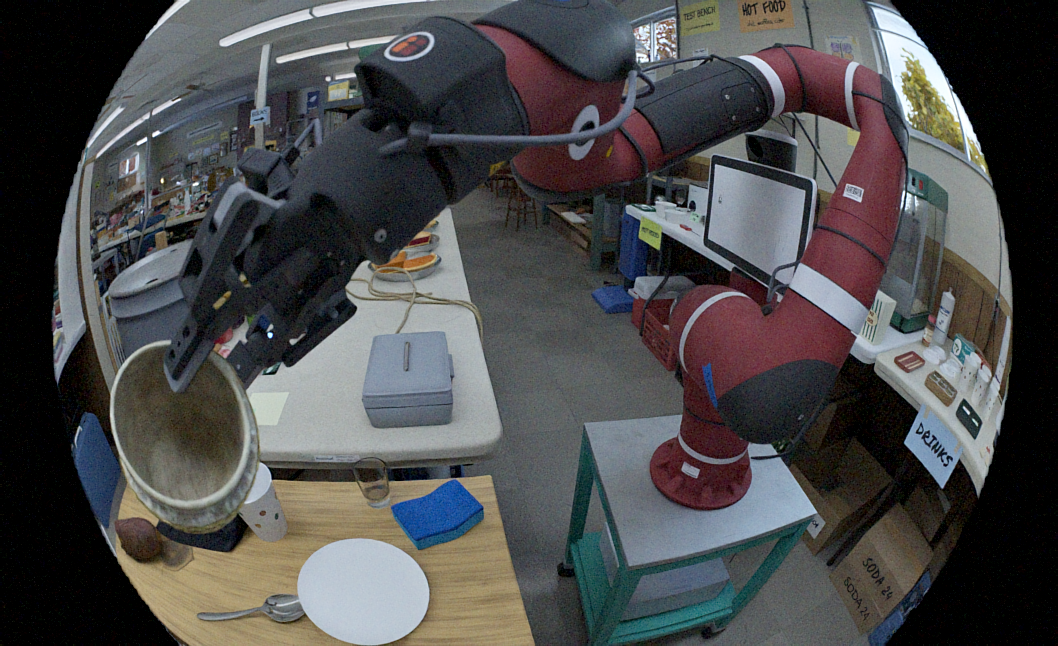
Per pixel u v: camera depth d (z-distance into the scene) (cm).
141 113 362.5
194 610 25.0
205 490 17.8
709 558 60.2
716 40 231.2
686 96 35.6
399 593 39.2
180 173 830.7
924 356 85.5
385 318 100.3
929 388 69.1
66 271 64.1
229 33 258.2
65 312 65.5
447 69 16.1
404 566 42.7
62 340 64.4
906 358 84.1
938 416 59.9
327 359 82.0
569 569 111.3
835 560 97.6
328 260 20.7
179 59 242.3
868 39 101.3
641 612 77.9
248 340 20.9
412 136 16.6
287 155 22.4
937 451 57.6
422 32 16.2
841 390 156.0
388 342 74.5
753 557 112.6
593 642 72.9
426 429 65.0
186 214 299.4
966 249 83.3
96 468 76.4
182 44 201.4
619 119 19.8
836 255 35.1
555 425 183.6
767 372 40.4
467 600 39.9
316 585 37.6
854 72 30.5
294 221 16.8
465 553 46.4
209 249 13.6
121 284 96.8
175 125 670.0
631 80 22.1
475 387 76.2
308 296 20.4
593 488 149.7
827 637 69.0
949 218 92.0
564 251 419.0
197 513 12.4
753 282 56.3
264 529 40.6
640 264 284.8
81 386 97.2
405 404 62.5
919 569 53.9
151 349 14.6
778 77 37.6
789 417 39.6
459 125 18.7
